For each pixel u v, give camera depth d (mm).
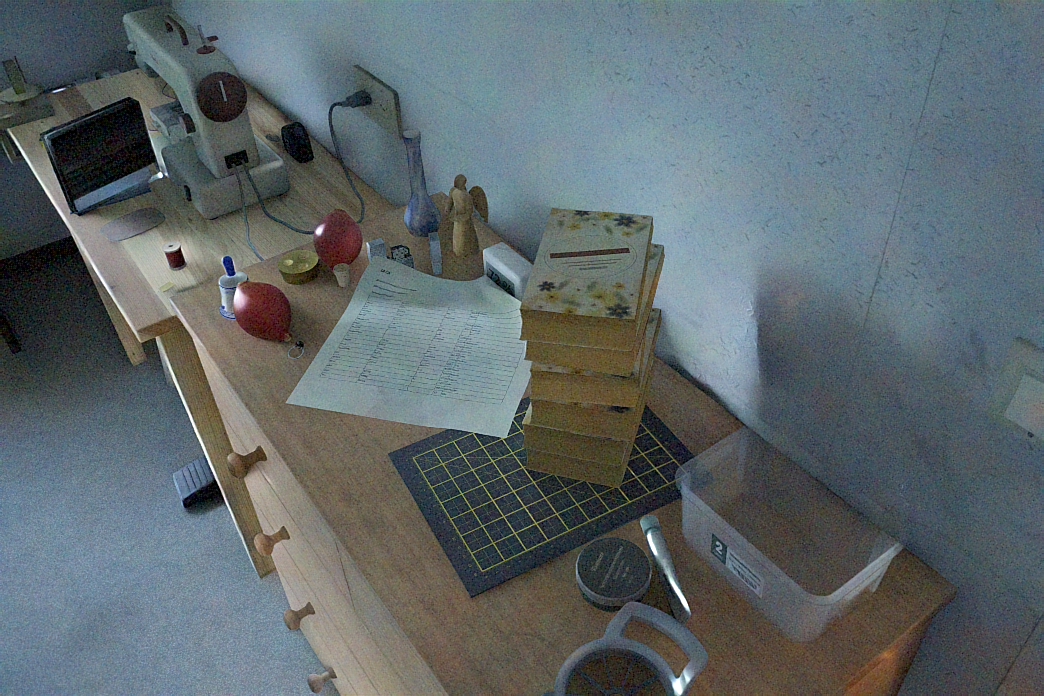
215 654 1810
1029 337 726
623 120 1041
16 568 1986
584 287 863
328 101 1783
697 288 1057
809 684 811
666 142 994
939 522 892
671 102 961
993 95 668
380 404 1102
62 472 2197
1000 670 908
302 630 1776
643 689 813
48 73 2606
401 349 1179
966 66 676
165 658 1808
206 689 1754
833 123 798
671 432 1046
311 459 1038
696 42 894
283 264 1302
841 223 837
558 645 849
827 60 776
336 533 957
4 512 2108
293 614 1456
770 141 868
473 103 1311
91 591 1934
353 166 1818
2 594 1936
